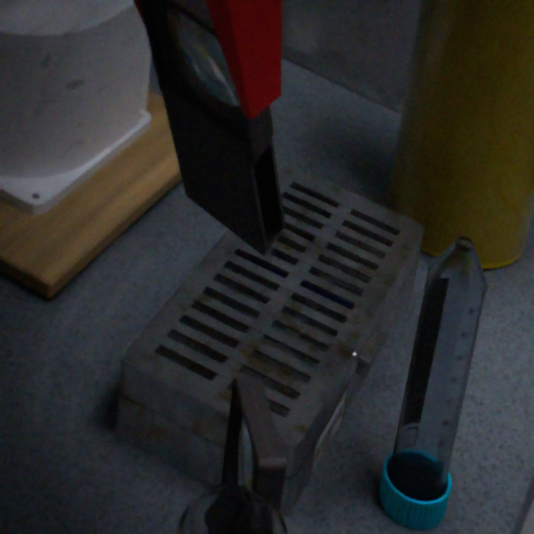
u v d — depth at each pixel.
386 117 0.912
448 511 0.611
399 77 1.380
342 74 0.943
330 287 0.662
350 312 0.650
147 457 0.582
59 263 0.659
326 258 0.684
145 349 0.582
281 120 0.867
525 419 0.683
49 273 0.650
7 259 0.650
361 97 0.926
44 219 0.685
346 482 0.607
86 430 0.584
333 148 0.856
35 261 0.654
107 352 0.631
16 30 0.666
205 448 0.574
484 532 0.606
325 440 0.612
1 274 0.655
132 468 0.574
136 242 0.711
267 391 0.584
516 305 0.768
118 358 0.630
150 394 0.573
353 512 0.592
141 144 0.773
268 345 0.610
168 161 0.766
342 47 1.392
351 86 0.932
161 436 0.579
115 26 0.715
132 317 0.658
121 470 0.571
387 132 0.895
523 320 0.757
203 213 0.752
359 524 0.587
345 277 0.673
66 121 0.702
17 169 0.697
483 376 0.703
